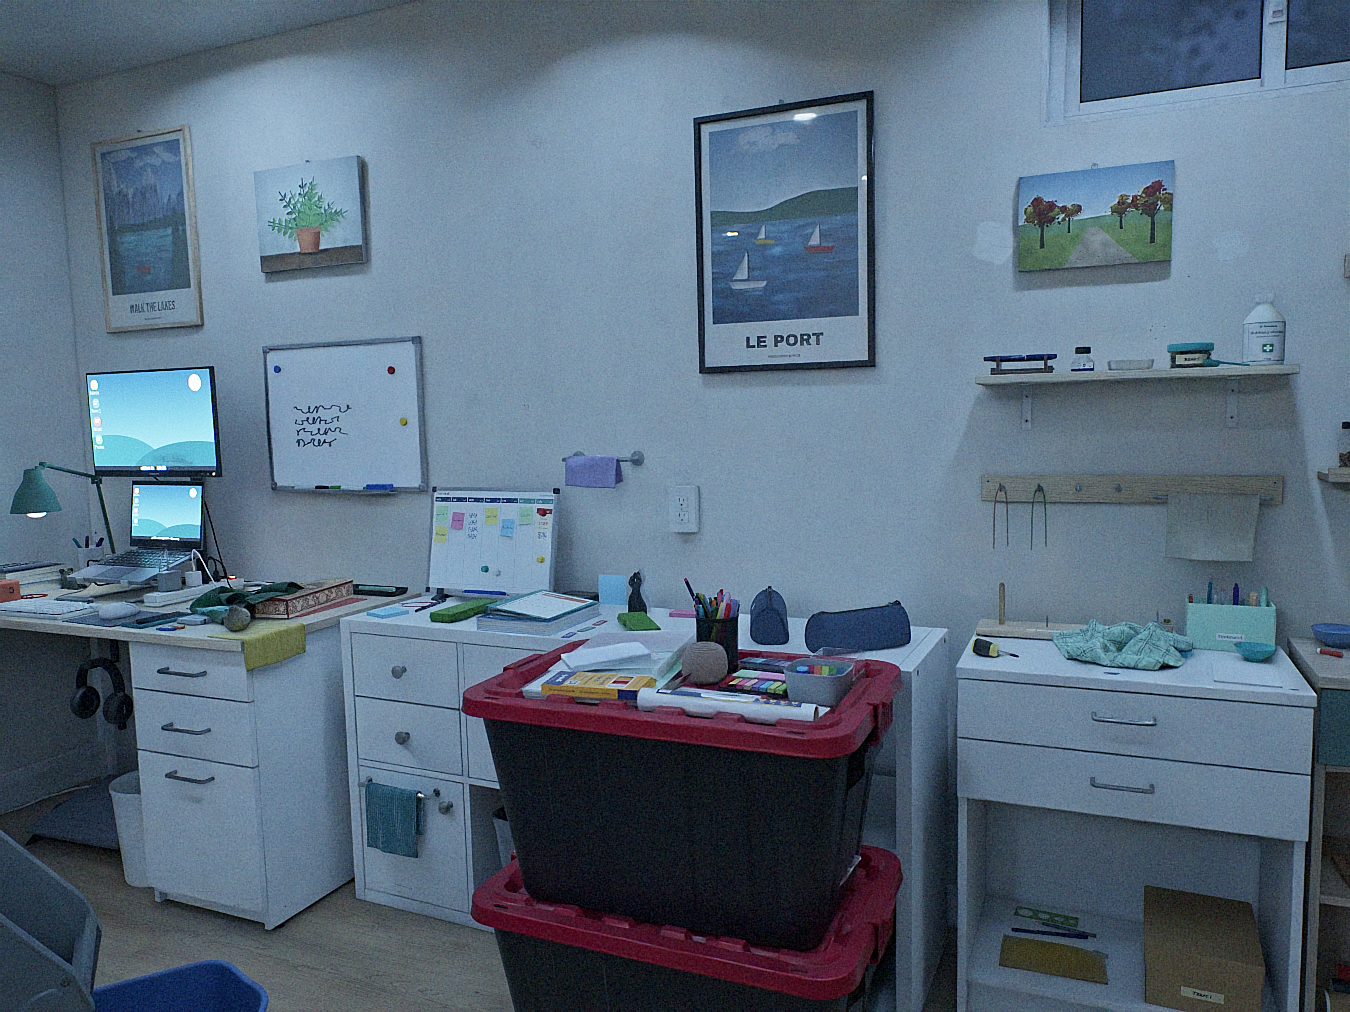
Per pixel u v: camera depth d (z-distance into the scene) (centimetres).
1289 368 183.6
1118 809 180.5
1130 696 177.8
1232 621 195.5
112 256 325.9
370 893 252.2
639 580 238.5
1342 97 188.5
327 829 254.3
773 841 153.0
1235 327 199.4
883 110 222.9
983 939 210.0
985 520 222.9
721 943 156.2
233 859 237.3
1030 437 217.2
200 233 310.3
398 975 218.7
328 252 288.1
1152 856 213.5
